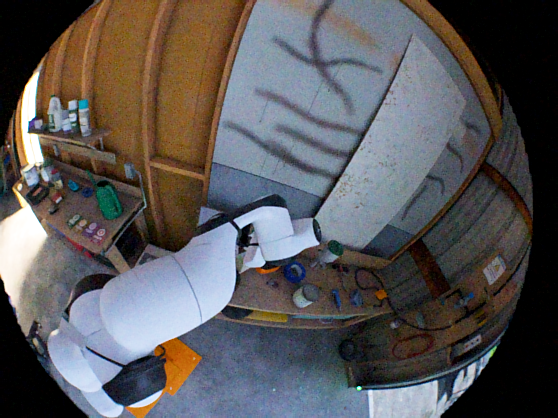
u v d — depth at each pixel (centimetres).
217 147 76.2
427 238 118.2
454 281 75.9
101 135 60.4
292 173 83.9
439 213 96.4
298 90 56.6
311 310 80.8
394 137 61.4
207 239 21.9
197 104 69.7
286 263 36.4
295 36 41.1
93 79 48.0
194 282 16.6
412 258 130.2
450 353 39.2
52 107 34.6
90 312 11.2
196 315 15.6
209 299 17.1
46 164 54.2
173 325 13.2
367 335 145.3
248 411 72.3
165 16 32.7
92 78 46.7
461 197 85.5
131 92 60.9
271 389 92.2
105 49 37.3
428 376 43.0
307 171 82.4
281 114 64.3
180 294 14.8
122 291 11.5
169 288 14.4
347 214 94.2
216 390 81.3
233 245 24.2
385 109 53.9
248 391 87.1
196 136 81.7
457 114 42.5
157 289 13.6
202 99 68.1
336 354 128.9
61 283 76.6
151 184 94.8
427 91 42.2
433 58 29.3
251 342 123.0
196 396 72.0
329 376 108.5
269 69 51.5
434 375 38.3
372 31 32.8
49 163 56.7
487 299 30.4
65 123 45.3
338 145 71.3
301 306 79.1
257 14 35.1
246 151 77.2
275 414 73.3
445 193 79.3
